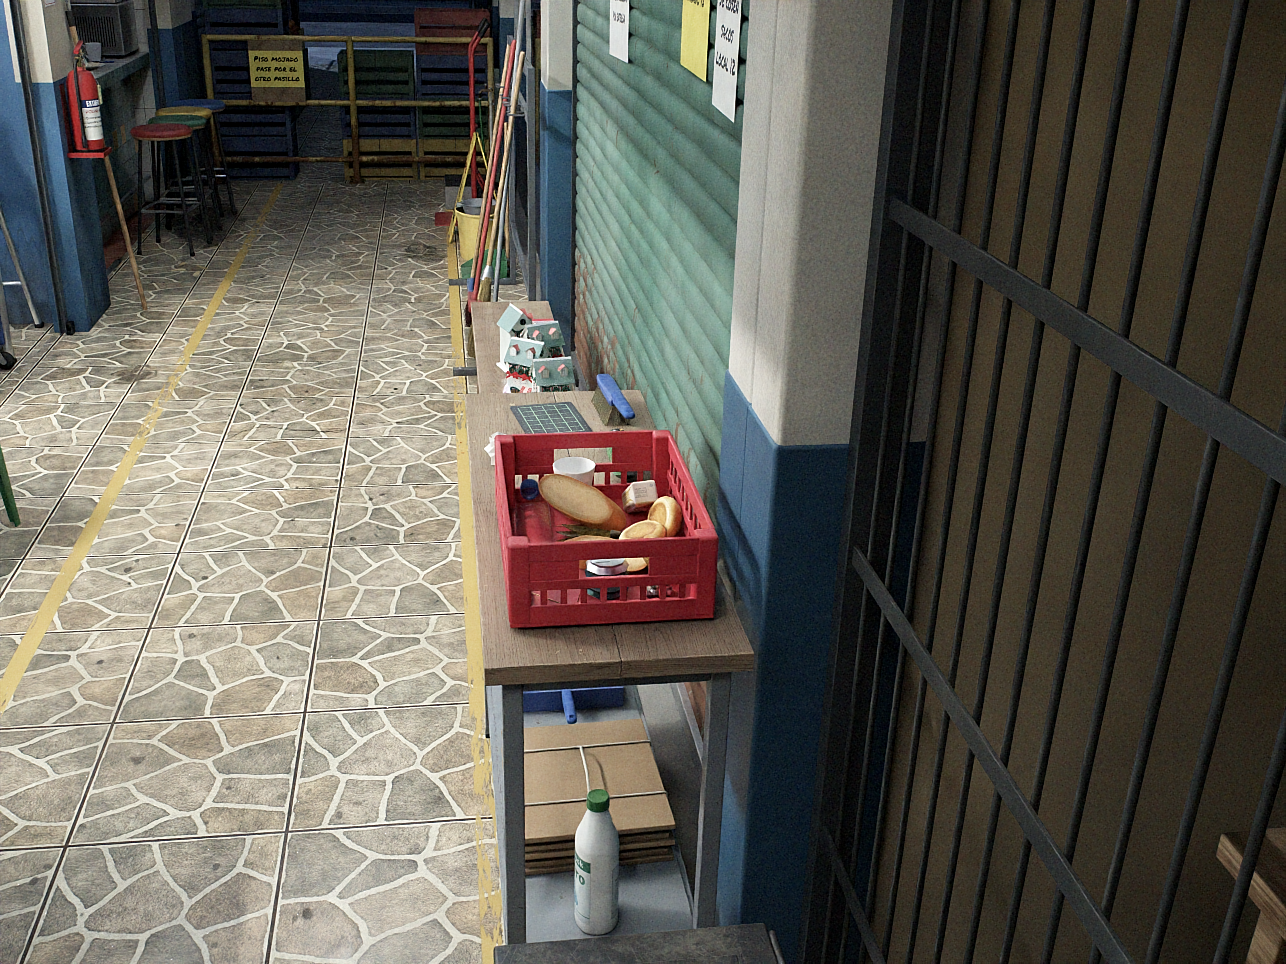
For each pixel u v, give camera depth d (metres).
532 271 5.268
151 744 2.979
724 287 2.602
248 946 2.408
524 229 7.936
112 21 7.497
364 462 4.535
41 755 2.926
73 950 2.382
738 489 1.949
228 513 4.124
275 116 8.971
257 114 8.948
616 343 4.209
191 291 6.469
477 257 6.385
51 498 4.187
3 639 3.380
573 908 2.178
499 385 4.010
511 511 2.178
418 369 5.467
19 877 2.556
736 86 2.387
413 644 3.424
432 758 2.966
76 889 2.531
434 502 4.247
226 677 3.249
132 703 3.129
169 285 6.560
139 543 3.912
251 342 5.740
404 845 2.686
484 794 2.850
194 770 2.895
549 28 5.058
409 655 3.372
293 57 8.740
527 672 1.766
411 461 4.556
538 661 1.772
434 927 2.471
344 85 8.959
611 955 1.564
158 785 2.841
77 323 5.794
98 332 5.814
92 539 3.926
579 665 1.774
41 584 3.659
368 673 3.287
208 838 2.685
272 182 9.077
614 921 2.126
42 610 3.524
